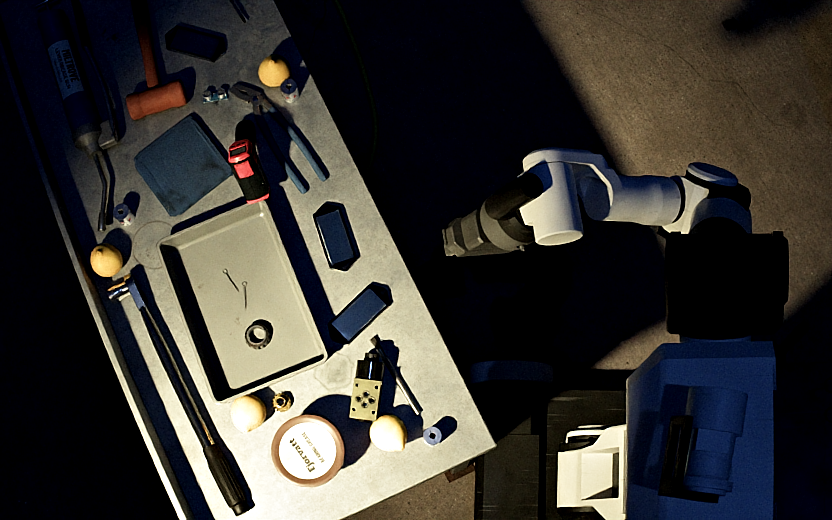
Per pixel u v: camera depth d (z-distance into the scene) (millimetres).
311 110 1896
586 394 2394
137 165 1861
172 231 1846
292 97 1880
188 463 1748
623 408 2384
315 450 1674
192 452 1752
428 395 1770
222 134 1889
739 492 1156
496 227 1472
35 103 1914
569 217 1379
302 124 1890
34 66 1933
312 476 1664
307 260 1829
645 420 1215
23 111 1835
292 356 1785
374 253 1830
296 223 1846
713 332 1230
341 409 1766
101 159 1883
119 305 1816
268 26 1940
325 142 1881
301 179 1865
